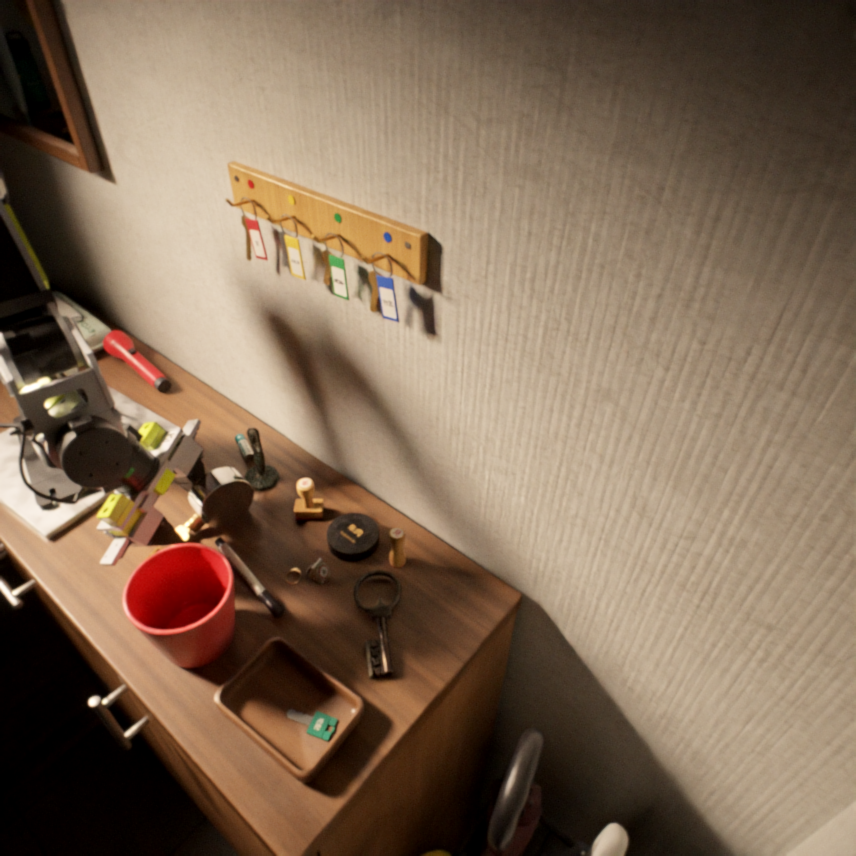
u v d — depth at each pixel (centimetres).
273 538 80.4
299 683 65.6
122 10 69.8
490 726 96.4
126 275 105.6
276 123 62.8
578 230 47.2
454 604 73.5
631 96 40.1
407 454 77.7
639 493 56.4
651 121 40.1
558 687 82.4
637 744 77.1
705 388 47.0
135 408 97.5
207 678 66.4
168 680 66.2
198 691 65.3
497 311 56.5
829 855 57.2
